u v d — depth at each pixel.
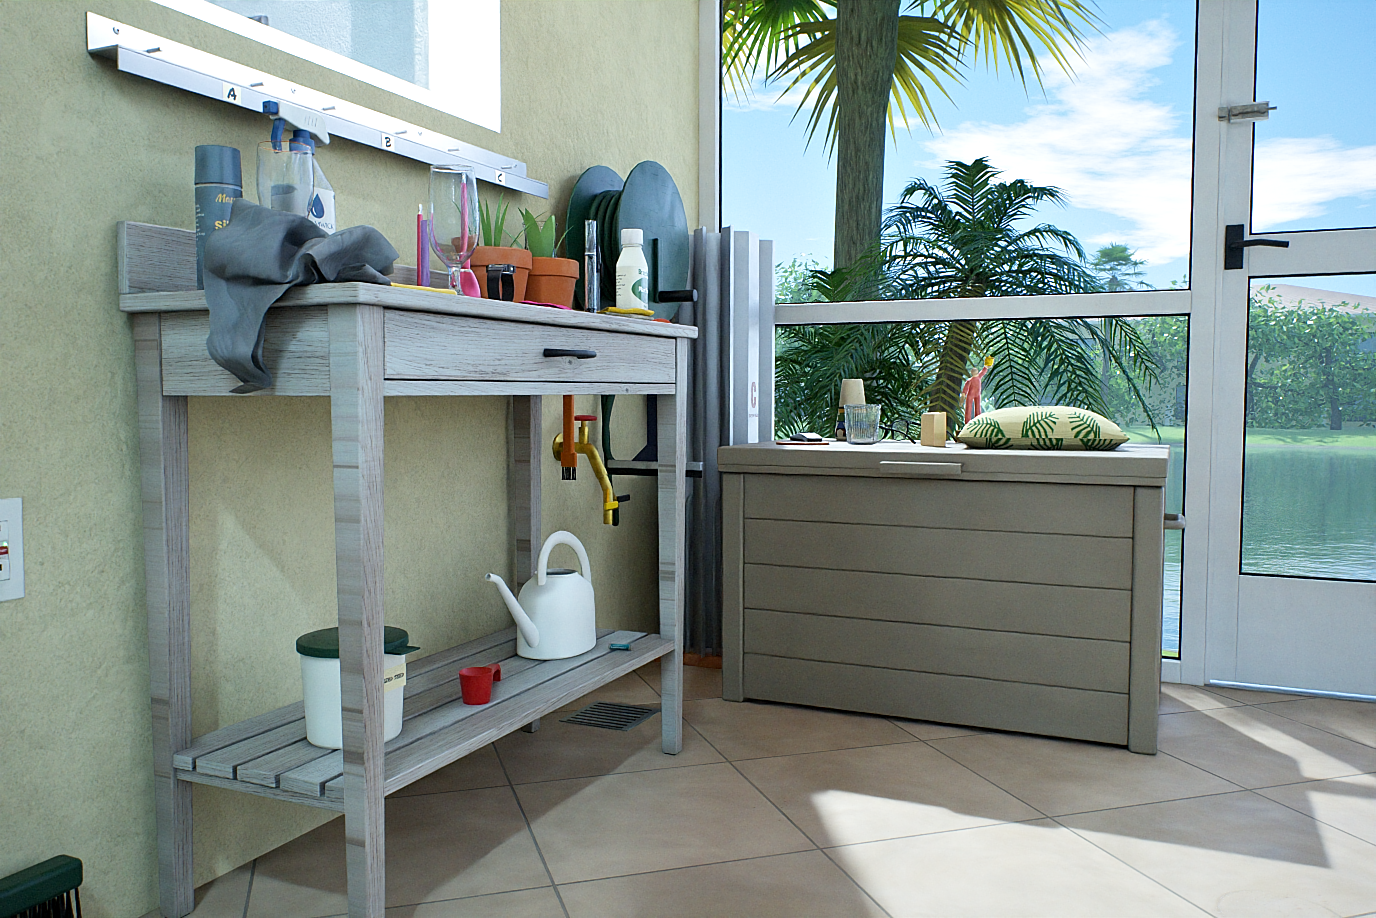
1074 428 2.212
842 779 1.906
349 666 1.244
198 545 1.478
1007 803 1.795
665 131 2.768
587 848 1.618
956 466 2.106
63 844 1.308
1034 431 2.231
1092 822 1.715
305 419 1.653
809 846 1.625
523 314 1.482
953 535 2.163
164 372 1.342
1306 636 2.431
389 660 1.416
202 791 1.494
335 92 1.694
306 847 1.621
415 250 1.880
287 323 1.255
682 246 2.477
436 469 1.948
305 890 1.481
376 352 1.237
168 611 1.366
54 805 1.296
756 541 2.339
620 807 1.778
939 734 2.156
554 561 2.326
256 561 1.572
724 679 2.381
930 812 1.756
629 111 2.587
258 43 1.551
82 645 1.324
